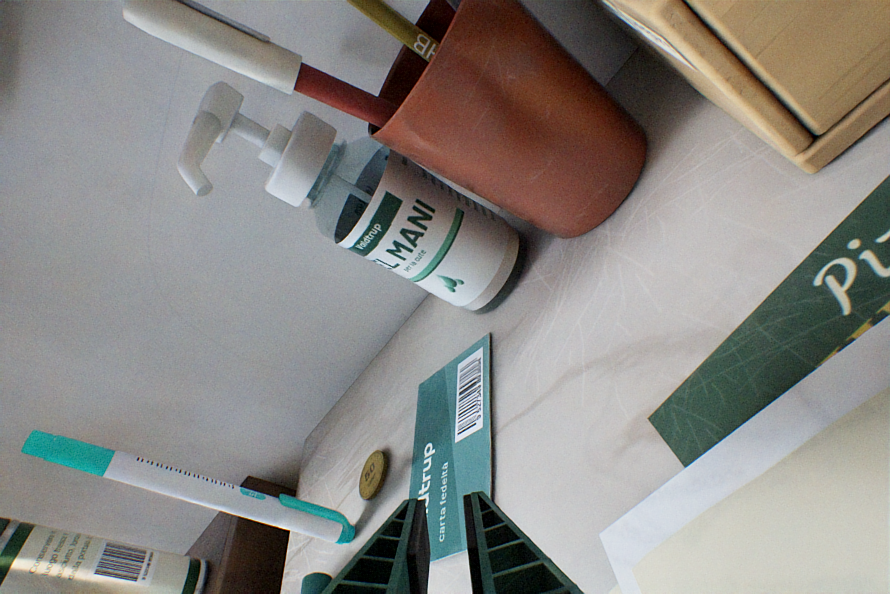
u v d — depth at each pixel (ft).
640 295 0.532
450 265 0.700
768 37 0.352
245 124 0.628
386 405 0.941
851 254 0.376
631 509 0.417
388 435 0.884
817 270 0.391
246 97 0.768
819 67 0.366
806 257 0.402
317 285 0.994
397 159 0.665
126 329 1.038
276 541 1.237
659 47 0.466
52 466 1.307
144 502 1.432
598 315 0.572
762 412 0.364
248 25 0.709
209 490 0.731
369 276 0.987
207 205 0.876
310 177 0.628
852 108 0.387
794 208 0.429
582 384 0.549
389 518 0.375
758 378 0.394
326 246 0.940
